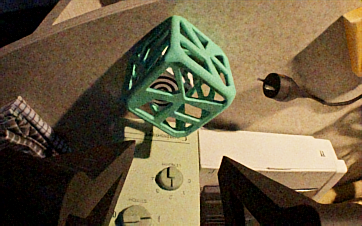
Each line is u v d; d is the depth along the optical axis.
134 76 0.330
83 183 0.059
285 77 0.354
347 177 0.590
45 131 0.421
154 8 0.307
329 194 0.590
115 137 0.382
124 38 0.334
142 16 0.314
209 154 0.390
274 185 0.091
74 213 0.056
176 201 0.338
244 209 0.103
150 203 0.331
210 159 0.384
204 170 0.378
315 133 0.466
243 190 0.097
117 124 0.399
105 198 0.095
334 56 0.351
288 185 0.419
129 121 0.409
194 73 0.262
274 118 0.436
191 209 0.335
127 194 0.333
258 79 0.355
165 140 0.392
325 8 0.301
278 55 0.353
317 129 0.458
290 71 0.371
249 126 0.448
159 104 0.323
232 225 0.099
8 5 0.992
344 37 0.328
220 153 0.395
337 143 0.490
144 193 0.338
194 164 0.374
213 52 0.314
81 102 0.406
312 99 0.408
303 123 0.446
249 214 0.101
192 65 0.256
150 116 0.303
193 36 0.299
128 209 0.311
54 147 0.450
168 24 0.296
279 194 0.083
